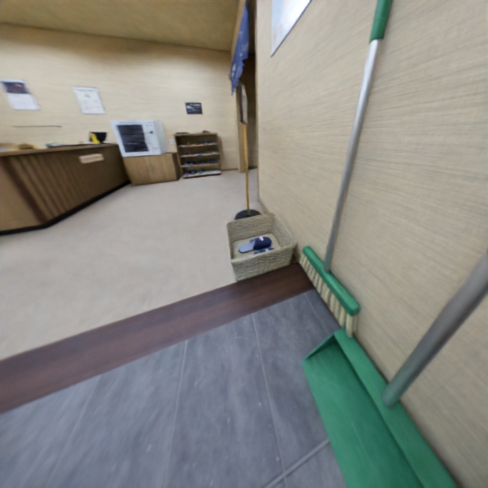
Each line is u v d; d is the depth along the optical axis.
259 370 0.437
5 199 1.053
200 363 0.456
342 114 0.427
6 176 1.015
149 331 0.533
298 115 0.650
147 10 1.507
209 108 2.475
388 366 0.375
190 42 2.043
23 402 0.399
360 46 0.356
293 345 0.486
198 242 0.979
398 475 0.297
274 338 0.505
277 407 0.377
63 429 0.360
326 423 0.353
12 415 0.381
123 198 1.768
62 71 1.841
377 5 0.279
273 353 0.470
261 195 1.426
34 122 1.913
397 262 0.329
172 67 2.152
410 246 0.302
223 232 1.070
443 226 0.253
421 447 0.289
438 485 0.258
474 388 0.239
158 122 2.194
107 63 1.937
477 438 0.241
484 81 0.200
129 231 1.126
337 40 0.417
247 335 0.515
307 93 0.573
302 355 0.463
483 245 0.215
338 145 0.453
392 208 0.327
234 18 1.656
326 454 0.320
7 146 1.845
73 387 0.421
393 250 0.334
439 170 0.250
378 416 0.358
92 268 0.812
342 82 0.416
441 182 0.250
